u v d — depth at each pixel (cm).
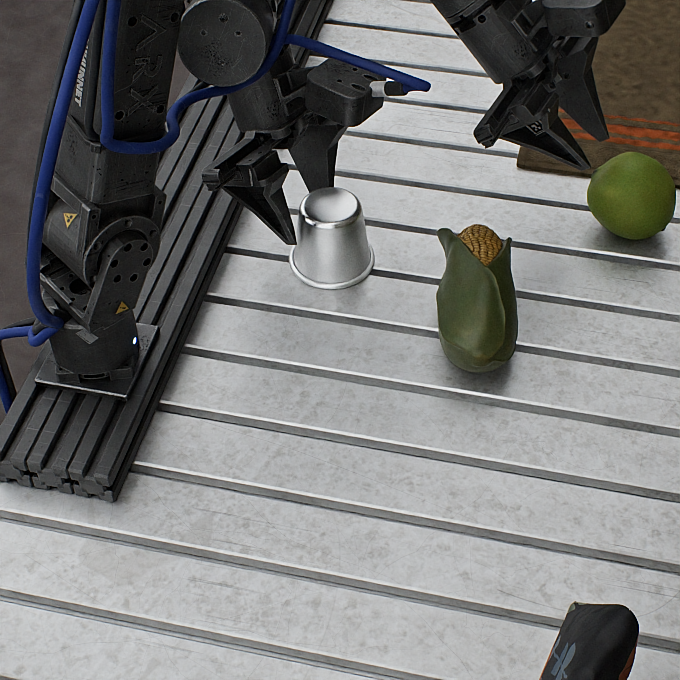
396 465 86.0
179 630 78.4
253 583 79.7
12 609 78.6
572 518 82.8
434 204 104.7
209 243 97.3
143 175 78.2
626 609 69.5
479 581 79.6
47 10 259.2
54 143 62.7
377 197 105.4
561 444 87.1
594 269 99.1
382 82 86.7
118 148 74.3
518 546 81.4
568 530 82.2
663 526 82.3
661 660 75.6
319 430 88.4
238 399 90.3
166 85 75.2
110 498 83.7
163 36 72.9
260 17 82.5
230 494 84.5
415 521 83.8
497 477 85.2
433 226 102.8
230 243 101.7
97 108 73.9
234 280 98.8
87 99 71.8
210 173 89.2
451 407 89.5
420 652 76.2
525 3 92.0
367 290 97.8
